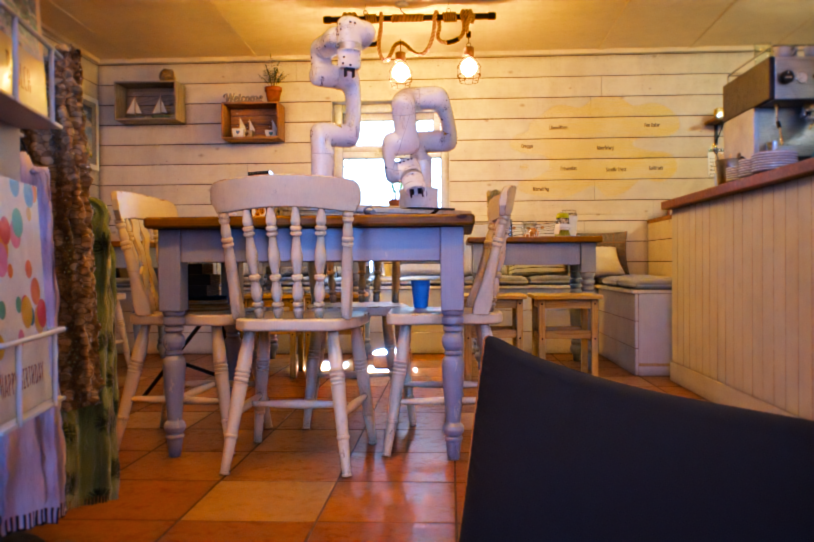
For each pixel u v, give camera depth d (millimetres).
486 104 5557
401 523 1773
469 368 3792
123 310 5235
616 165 5512
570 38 5251
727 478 711
